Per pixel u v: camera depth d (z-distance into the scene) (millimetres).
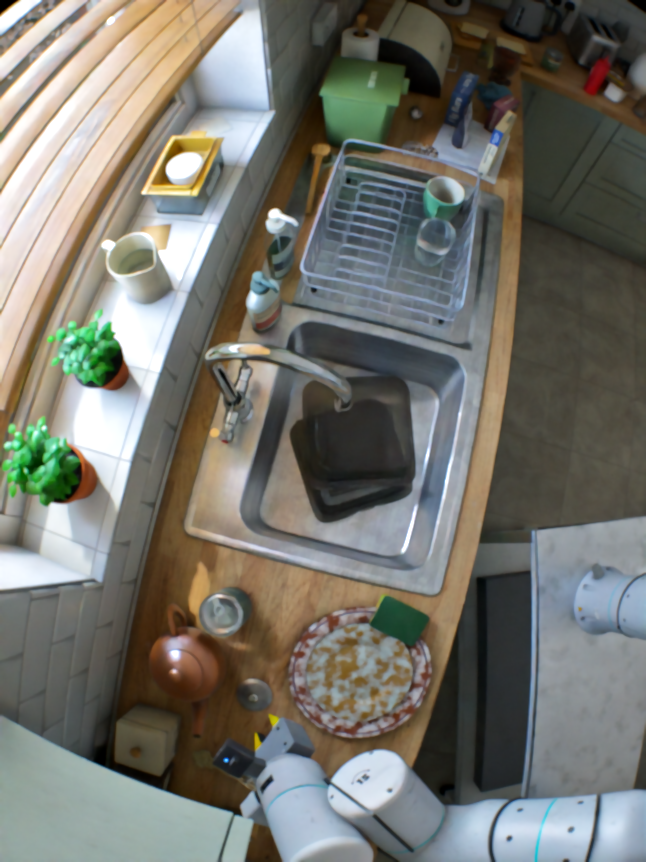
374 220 1018
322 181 1033
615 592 812
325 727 813
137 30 412
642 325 1972
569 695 896
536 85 1223
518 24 1139
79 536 711
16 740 326
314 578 884
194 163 747
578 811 343
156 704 835
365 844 397
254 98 830
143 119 504
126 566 811
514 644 1421
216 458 917
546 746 874
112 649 796
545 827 348
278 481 1084
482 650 1463
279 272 942
